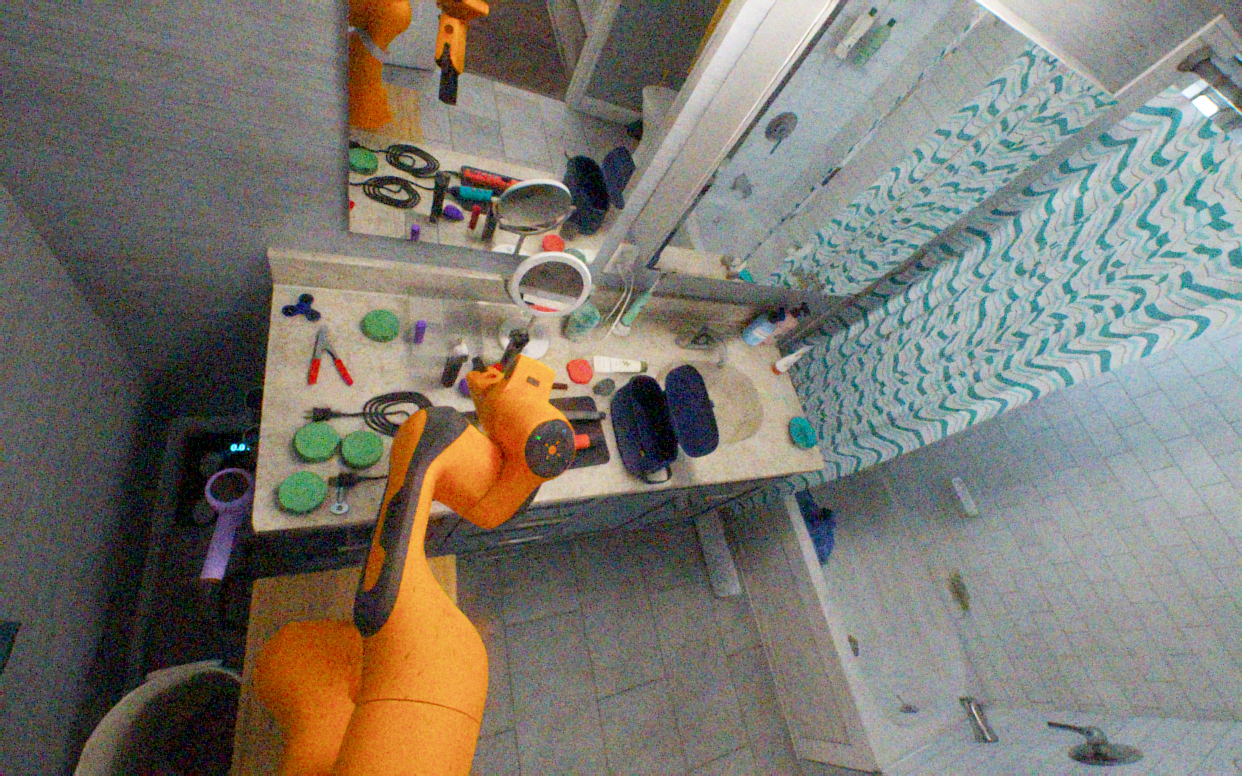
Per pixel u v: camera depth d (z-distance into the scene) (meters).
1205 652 1.516
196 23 0.652
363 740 0.377
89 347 1.045
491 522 0.600
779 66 0.774
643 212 1.137
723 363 1.450
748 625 2.157
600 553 2.018
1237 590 1.462
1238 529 1.461
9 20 0.610
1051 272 1.260
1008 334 1.330
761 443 1.497
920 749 1.771
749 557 2.243
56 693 0.938
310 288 1.109
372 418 1.032
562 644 1.796
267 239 0.991
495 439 0.653
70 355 0.976
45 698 0.904
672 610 2.038
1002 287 1.361
